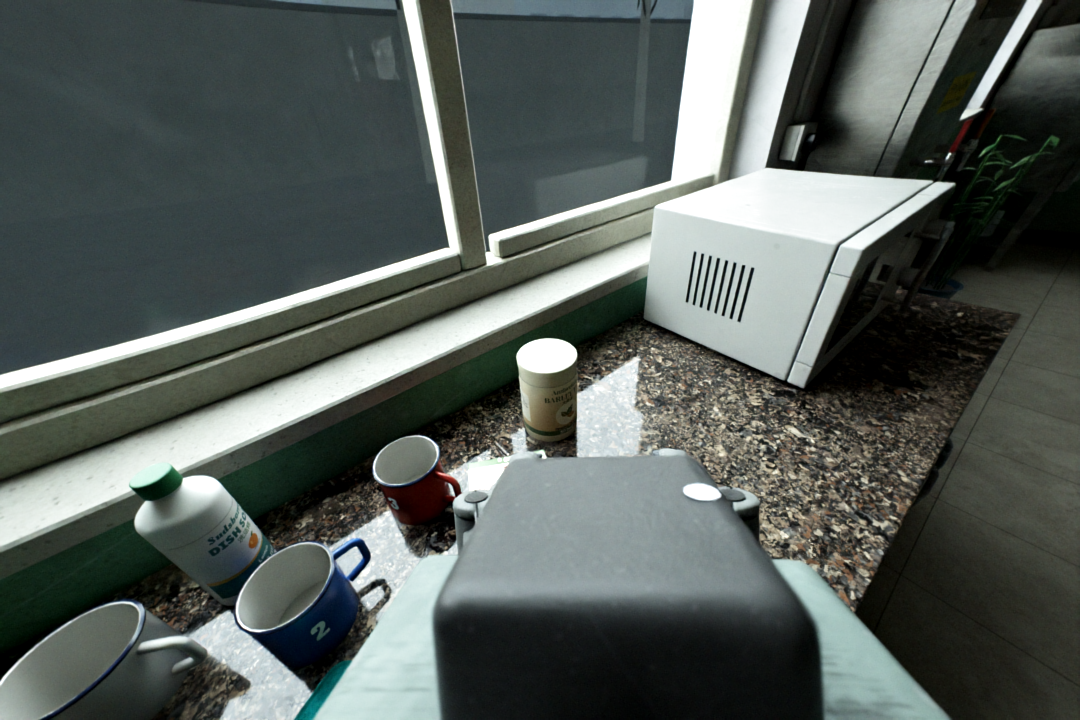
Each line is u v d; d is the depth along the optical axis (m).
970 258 2.985
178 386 0.539
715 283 0.747
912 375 0.732
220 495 0.417
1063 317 2.289
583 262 0.920
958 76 1.056
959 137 1.056
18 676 0.368
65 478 0.474
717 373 0.770
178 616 0.466
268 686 0.405
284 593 0.451
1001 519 1.352
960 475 1.491
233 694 0.403
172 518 0.383
